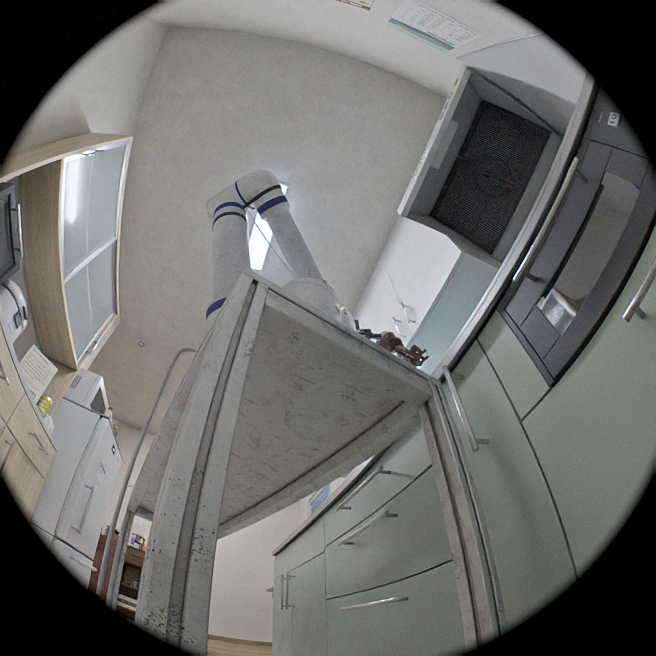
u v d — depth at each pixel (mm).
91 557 968
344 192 2036
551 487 308
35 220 895
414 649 344
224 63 1467
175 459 187
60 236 970
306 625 801
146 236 2137
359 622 550
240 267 860
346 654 506
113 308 1807
